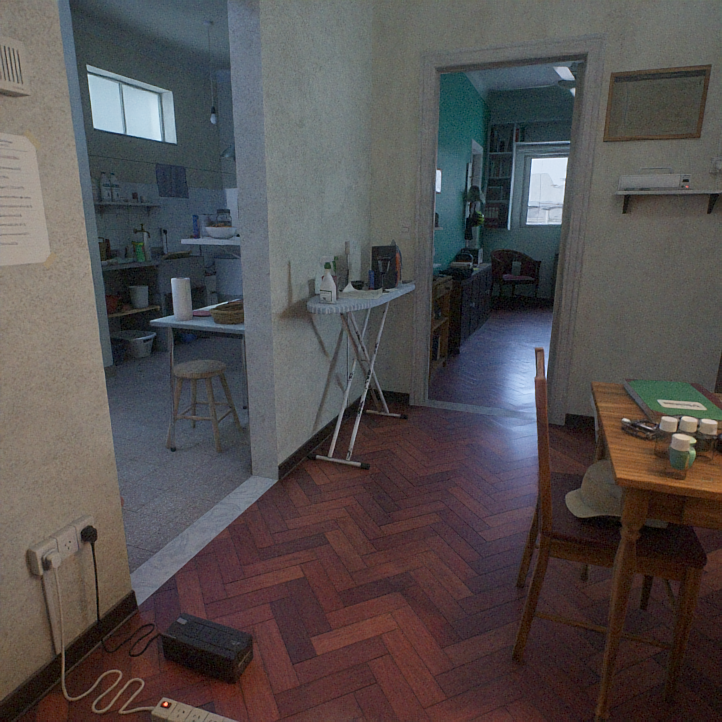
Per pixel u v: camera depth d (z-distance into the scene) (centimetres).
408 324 355.6
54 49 129.8
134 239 528.1
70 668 151.3
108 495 159.9
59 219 135.5
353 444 279.8
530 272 772.3
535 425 332.6
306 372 279.8
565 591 184.8
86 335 146.8
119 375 432.5
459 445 302.9
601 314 310.7
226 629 154.9
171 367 281.7
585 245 305.0
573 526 144.0
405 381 366.5
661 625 169.6
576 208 301.4
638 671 152.3
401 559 201.6
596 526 144.1
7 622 132.9
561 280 329.0
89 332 147.6
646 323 303.3
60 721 136.3
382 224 345.6
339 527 222.2
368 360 298.2
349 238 317.3
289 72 234.3
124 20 462.2
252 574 192.7
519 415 349.3
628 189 280.0
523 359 487.8
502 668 153.1
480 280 589.8
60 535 141.8
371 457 287.2
